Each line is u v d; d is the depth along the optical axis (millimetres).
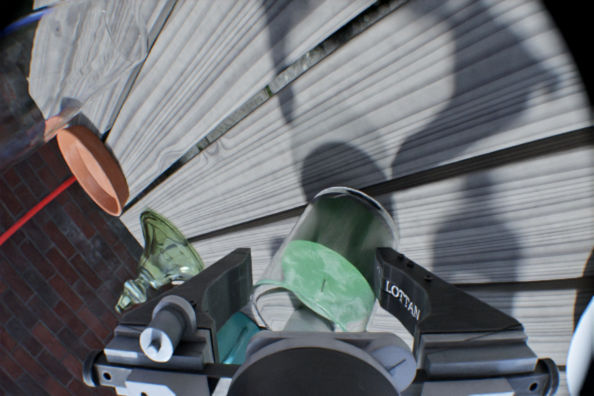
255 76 202
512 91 124
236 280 163
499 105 131
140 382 96
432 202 184
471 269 196
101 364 105
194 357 100
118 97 317
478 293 205
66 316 1520
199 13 193
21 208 1392
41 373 1401
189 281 146
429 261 214
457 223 183
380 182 199
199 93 242
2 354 1272
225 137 257
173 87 255
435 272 217
